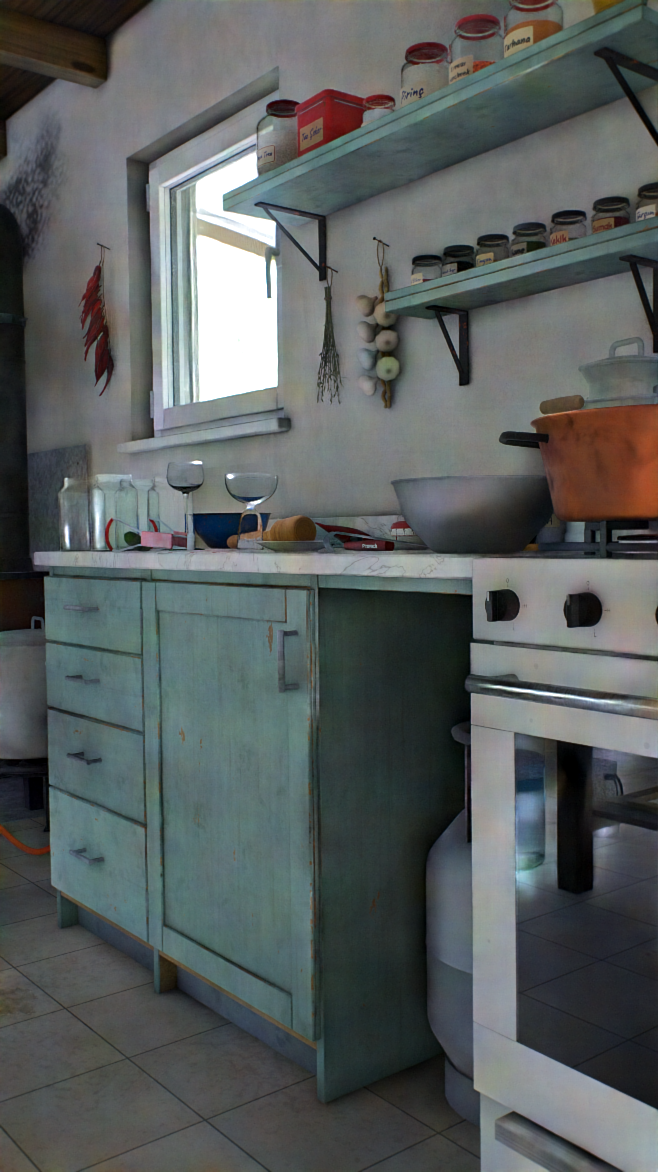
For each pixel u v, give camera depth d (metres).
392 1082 1.734
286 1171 1.495
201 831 1.916
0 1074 1.777
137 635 2.066
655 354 1.824
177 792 1.979
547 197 1.995
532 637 1.229
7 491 3.459
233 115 2.938
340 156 2.124
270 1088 1.721
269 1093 1.705
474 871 1.307
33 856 2.998
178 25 3.005
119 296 3.337
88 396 3.531
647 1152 1.121
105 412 3.439
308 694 1.641
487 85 1.811
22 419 3.489
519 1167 1.279
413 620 1.764
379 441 2.393
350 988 1.699
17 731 2.855
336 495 2.520
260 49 2.699
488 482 1.428
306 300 2.585
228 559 1.772
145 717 2.052
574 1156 1.185
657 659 1.142
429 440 2.266
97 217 3.436
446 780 1.820
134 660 2.079
